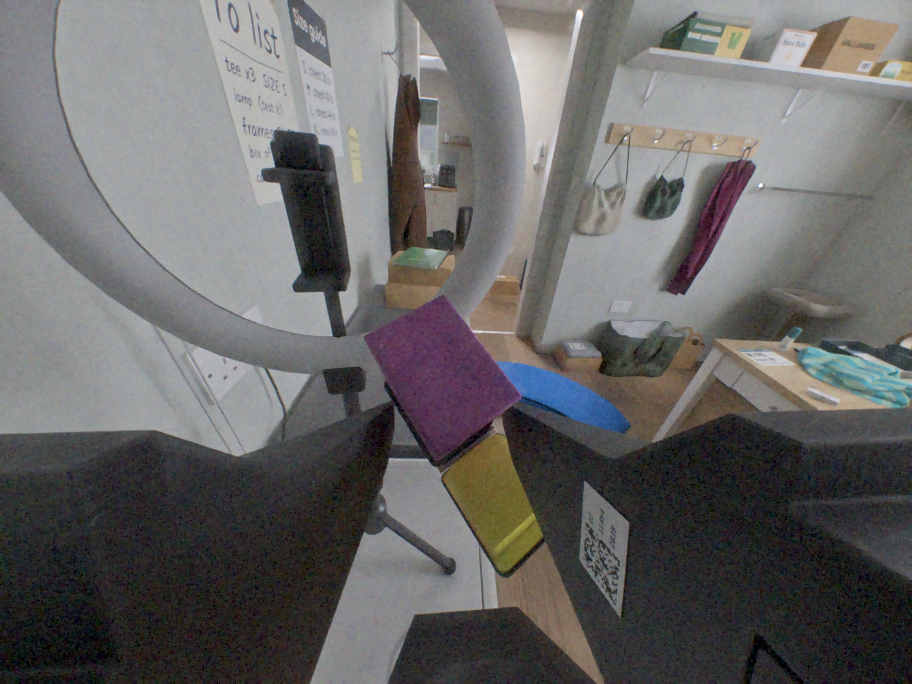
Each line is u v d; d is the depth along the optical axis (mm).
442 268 949
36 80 113
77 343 246
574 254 1861
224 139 392
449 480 108
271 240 507
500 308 2948
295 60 553
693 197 1693
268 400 521
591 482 52
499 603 955
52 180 126
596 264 1903
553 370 2101
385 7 1185
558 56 2377
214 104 373
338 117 766
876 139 1557
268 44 471
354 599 341
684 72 1367
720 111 1469
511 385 78
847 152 1588
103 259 145
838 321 1821
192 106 342
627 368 2062
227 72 390
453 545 397
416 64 1516
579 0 1407
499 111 150
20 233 210
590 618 53
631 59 1312
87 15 241
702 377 1166
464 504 97
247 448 471
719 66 1261
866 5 1272
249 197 447
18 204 128
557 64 2404
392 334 81
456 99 4254
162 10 302
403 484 466
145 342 302
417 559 380
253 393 479
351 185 893
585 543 54
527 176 2857
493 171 167
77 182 131
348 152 854
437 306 86
